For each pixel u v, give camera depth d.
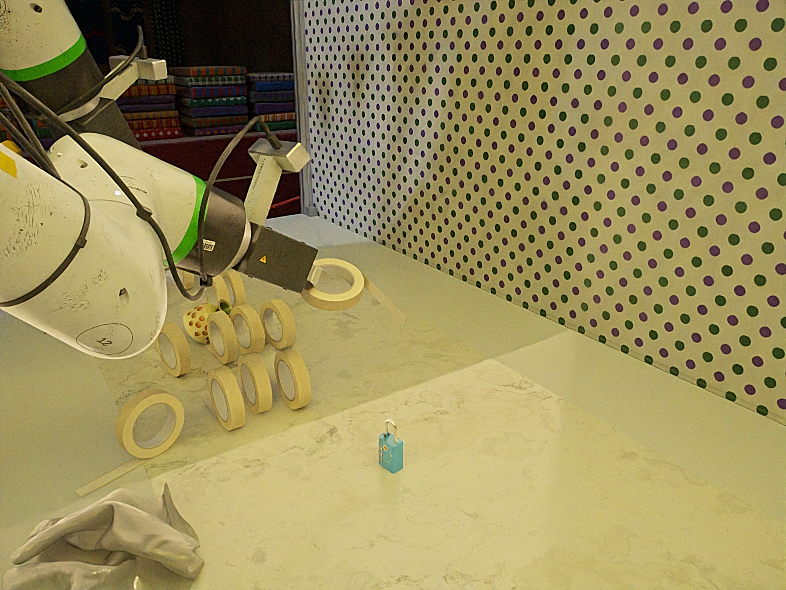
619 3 0.853
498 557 0.581
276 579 0.556
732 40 0.736
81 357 0.970
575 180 0.991
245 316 0.940
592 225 0.982
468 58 1.137
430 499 0.659
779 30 0.688
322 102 1.646
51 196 0.405
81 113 0.736
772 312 0.768
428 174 1.320
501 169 1.129
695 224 0.832
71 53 0.679
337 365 0.945
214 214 0.614
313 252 0.717
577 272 1.030
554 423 0.794
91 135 0.550
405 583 0.552
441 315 1.126
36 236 0.392
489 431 0.778
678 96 0.812
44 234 0.396
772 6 0.689
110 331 0.468
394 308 0.753
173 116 2.904
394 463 0.693
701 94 0.784
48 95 0.689
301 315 1.126
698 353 0.870
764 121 0.726
